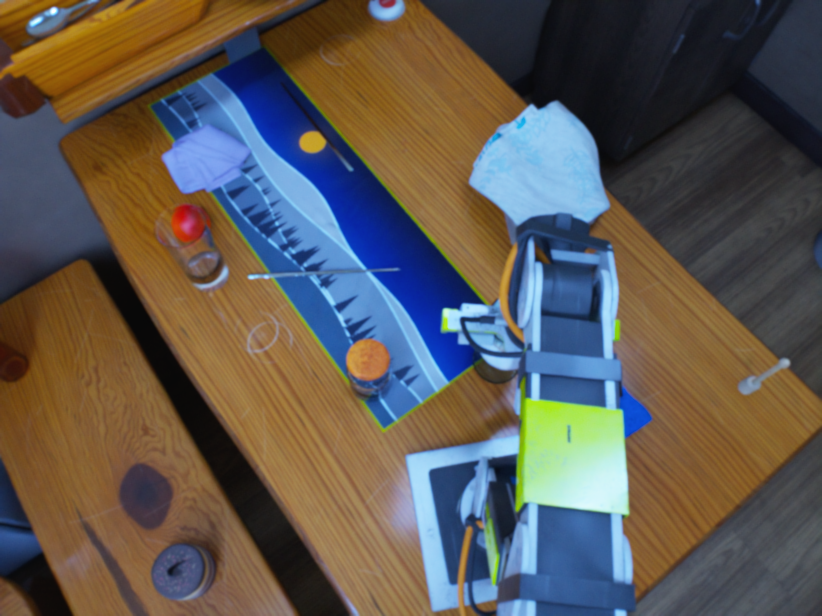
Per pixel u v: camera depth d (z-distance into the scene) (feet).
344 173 3.430
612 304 1.661
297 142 3.510
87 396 3.967
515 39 5.839
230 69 3.721
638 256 3.244
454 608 2.582
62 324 4.160
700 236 6.050
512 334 2.107
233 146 3.430
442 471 2.724
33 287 4.267
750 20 4.925
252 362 3.000
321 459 2.821
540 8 5.697
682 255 5.966
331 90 3.664
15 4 2.665
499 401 2.934
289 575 4.825
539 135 3.211
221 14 3.009
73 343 4.108
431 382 2.965
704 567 4.865
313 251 3.237
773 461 2.829
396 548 2.674
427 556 2.632
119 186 3.391
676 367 3.006
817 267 5.927
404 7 3.932
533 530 1.354
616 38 5.195
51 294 4.247
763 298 5.793
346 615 4.717
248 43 3.706
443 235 3.284
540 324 1.640
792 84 6.177
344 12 3.917
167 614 3.473
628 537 2.697
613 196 3.390
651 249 3.261
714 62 5.567
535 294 1.667
